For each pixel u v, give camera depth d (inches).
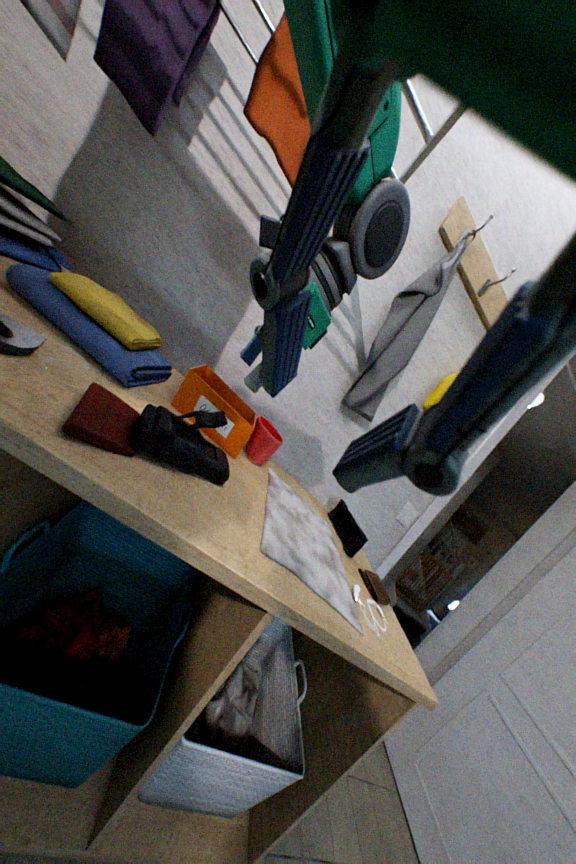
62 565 26.13
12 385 9.21
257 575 12.54
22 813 17.60
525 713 39.31
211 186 21.03
